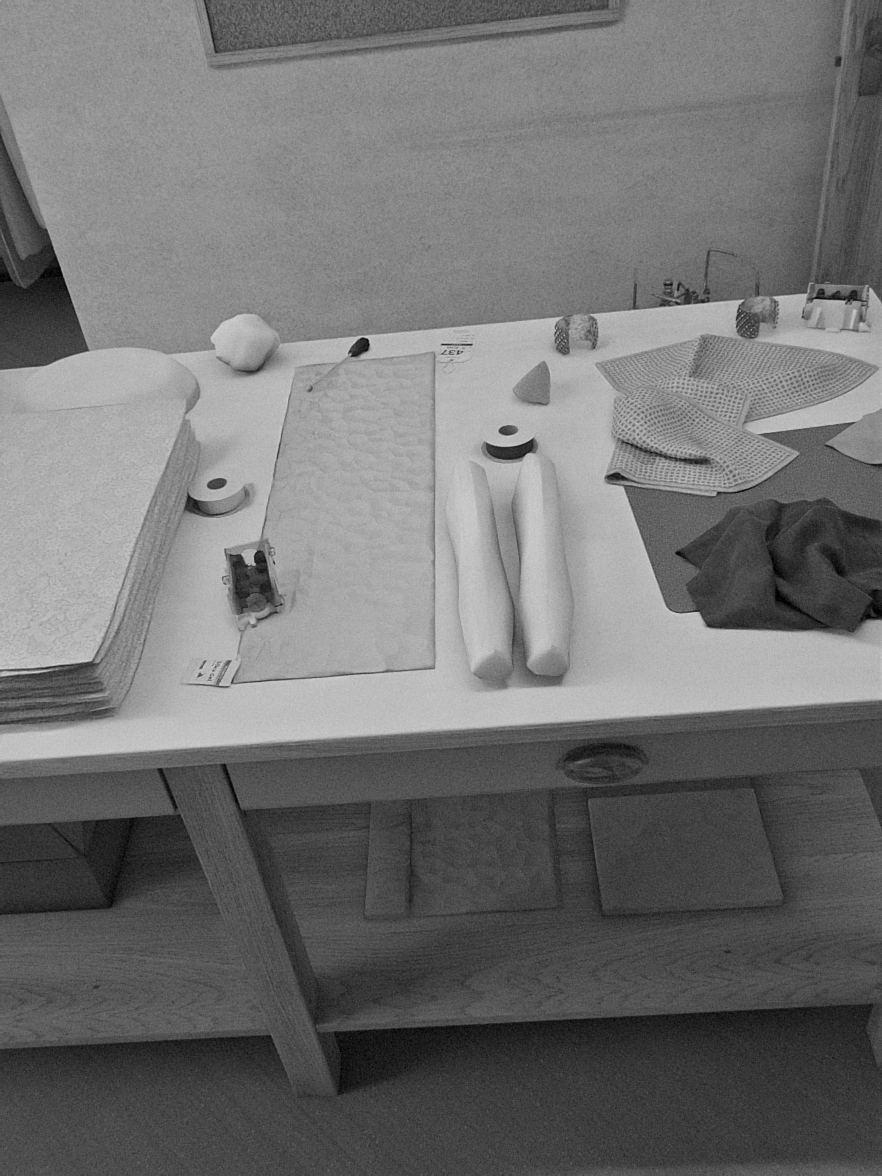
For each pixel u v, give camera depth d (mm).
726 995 1581
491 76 2509
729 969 1611
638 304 2877
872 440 1424
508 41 2461
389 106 2552
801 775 1868
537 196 2690
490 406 1602
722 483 1386
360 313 2893
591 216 2723
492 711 1135
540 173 2653
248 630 1271
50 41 2460
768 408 1516
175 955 1726
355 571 1333
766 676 1133
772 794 1844
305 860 1840
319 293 2856
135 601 1256
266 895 1386
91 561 1260
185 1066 1816
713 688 1128
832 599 1150
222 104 2549
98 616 1183
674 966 1624
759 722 1116
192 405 1687
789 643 1166
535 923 1703
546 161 2634
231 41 2449
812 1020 1765
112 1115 1765
